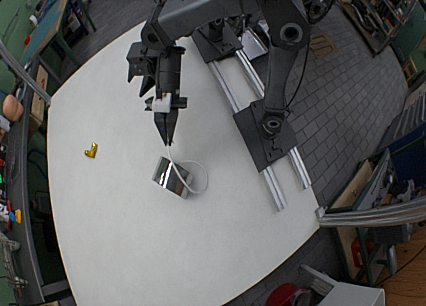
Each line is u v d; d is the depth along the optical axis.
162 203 0.548
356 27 1.991
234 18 1.093
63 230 0.498
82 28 1.620
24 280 0.260
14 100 0.383
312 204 0.553
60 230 0.496
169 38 0.272
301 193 0.562
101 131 0.604
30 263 0.311
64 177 0.553
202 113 0.625
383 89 1.663
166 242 0.519
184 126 0.612
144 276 0.486
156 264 0.499
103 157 0.579
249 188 0.565
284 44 0.229
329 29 1.840
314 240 1.198
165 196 0.554
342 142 1.408
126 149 0.589
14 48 0.535
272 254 0.514
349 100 1.539
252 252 0.516
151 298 0.468
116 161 0.577
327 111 1.482
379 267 0.686
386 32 1.299
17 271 0.273
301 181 0.560
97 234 0.509
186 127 0.611
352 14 1.884
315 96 1.518
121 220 0.528
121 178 0.563
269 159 0.541
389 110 1.573
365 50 1.846
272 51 0.263
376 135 1.455
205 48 0.657
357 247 0.908
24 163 0.444
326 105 1.499
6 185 0.372
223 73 0.669
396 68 1.905
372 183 0.836
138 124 0.612
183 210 0.545
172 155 0.587
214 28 0.604
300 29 0.196
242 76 0.668
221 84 0.621
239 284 0.490
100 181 0.557
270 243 0.523
